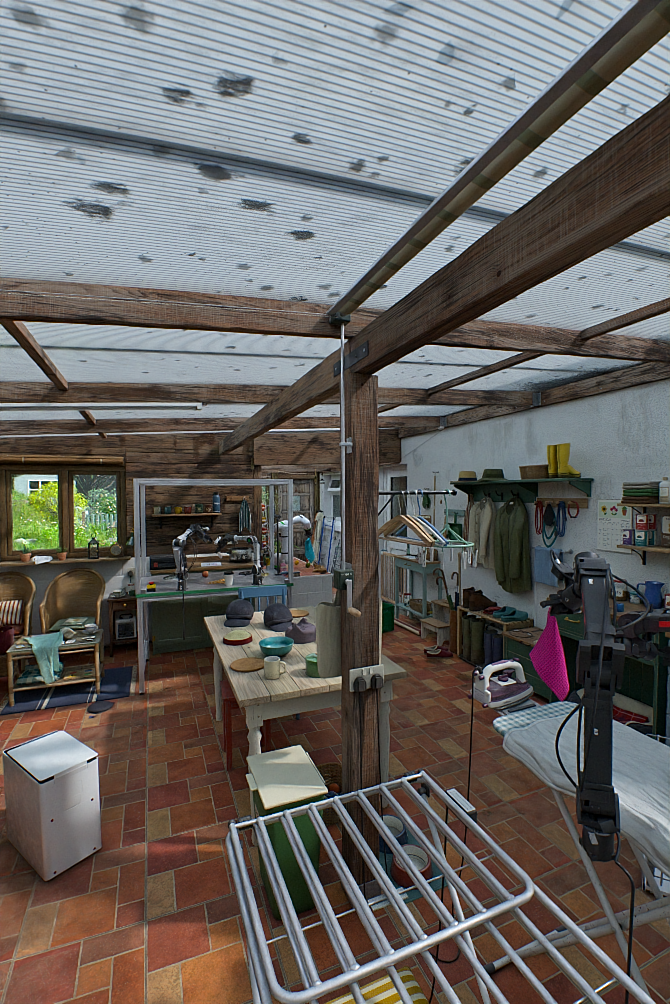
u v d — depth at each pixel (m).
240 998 1.451
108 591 4.974
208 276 1.452
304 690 2.130
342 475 1.734
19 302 1.355
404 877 1.893
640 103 0.838
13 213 1.048
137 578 3.743
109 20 0.626
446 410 4.843
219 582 4.210
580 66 0.660
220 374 2.710
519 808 2.373
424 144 0.926
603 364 3.081
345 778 1.853
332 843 0.997
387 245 1.333
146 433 5.075
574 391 3.653
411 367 2.851
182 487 5.255
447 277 1.205
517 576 4.106
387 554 6.813
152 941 1.646
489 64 0.743
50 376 2.304
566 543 3.805
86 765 2.035
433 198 1.115
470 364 2.866
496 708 1.602
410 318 1.381
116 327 1.832
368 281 1.394
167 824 2.268
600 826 0.918
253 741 2.106
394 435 6.273
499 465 4.537
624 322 2.051
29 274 1.343
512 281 0.997
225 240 1.246
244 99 0.785
